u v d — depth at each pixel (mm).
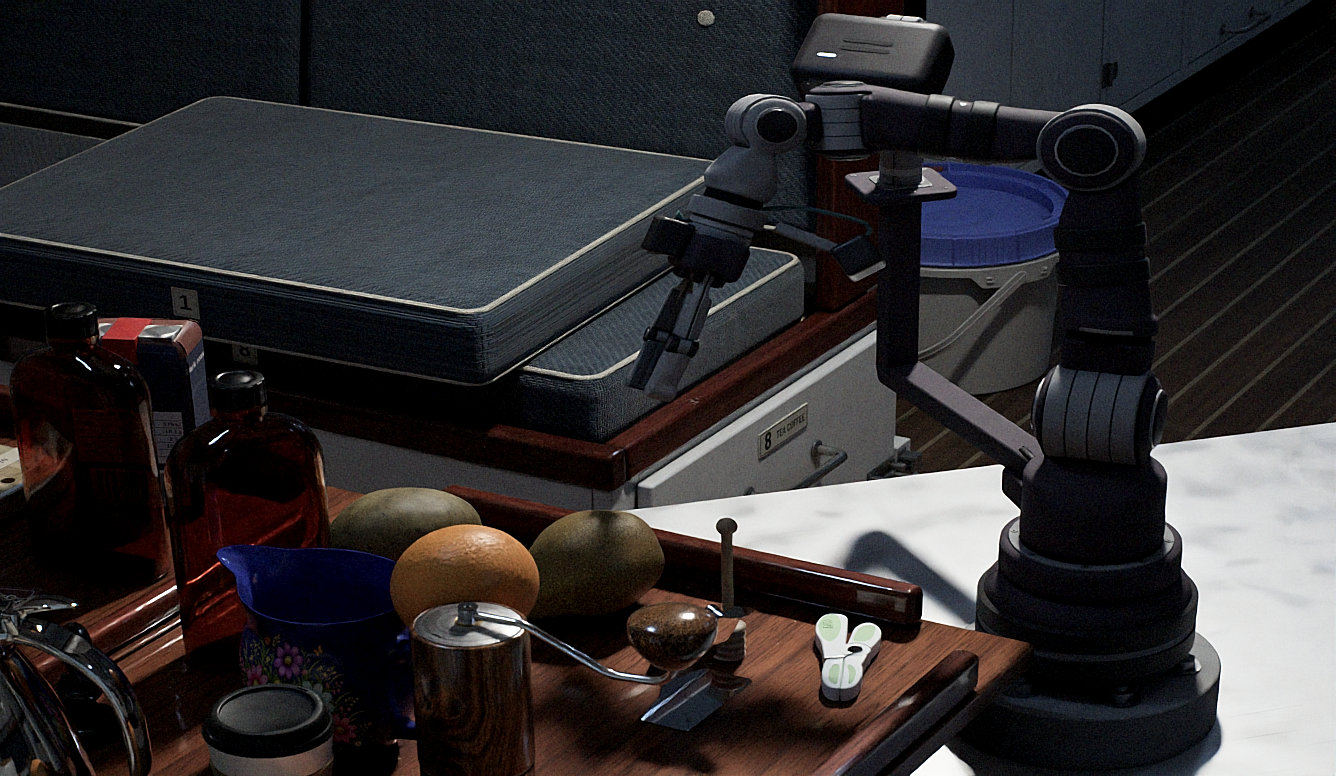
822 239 1859
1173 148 4837
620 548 1854
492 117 3359
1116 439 1838
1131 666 1890
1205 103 5062
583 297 2995
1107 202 1825
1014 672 1833
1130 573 1870
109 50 3589
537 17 3289
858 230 3229
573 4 3262
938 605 2124
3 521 2017
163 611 1880
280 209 3098
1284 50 5358
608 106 3283
